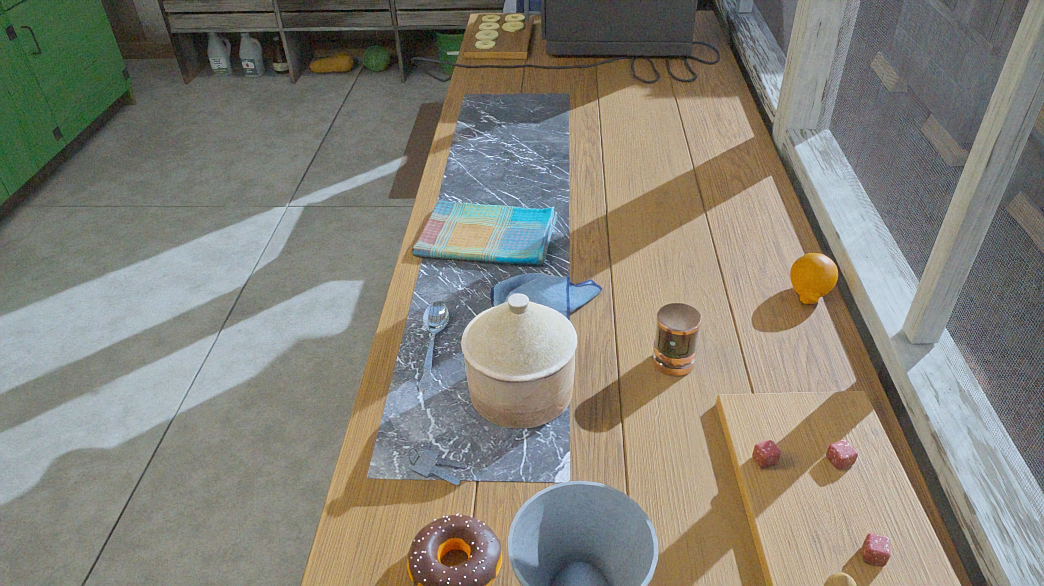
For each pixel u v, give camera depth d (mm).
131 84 3845
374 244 2863
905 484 894
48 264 2822
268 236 2926
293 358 2382
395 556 862
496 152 1605
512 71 1946
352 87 4016
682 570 838
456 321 1178
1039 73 802
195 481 2018
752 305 1190
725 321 1162
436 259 1309
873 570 809
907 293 1142
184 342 2457
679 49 1946
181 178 3302
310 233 2934
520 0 2813
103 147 3554
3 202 2973
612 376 1076
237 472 2037
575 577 683
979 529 829
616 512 663
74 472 2053
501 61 2000
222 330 2498
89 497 1987
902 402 1127
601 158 1575
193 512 1941
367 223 2978
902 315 1103
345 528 893
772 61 1851
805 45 1460
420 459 955
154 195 3195
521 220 1373
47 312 2599
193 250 2867
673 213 1403
